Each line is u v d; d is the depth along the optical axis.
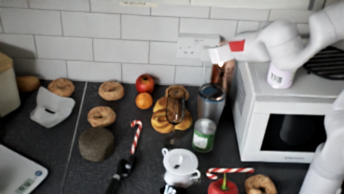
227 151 1.424
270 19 1.494
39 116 1.479
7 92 1.438
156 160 1.375
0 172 1.278
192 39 1.502
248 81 1.313
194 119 1.530
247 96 1.319
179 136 1.462
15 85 1.457
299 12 1.478
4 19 1.487
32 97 1.564
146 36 1.533
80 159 1.359
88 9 1.464
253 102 1.243
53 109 1.519
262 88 1.263
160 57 1.590
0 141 1.396
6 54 1.578
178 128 1.474
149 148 1.412
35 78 1.578
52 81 1.587
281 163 1.400
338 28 0.852
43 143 1.400
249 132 1.295
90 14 1.476
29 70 1.624
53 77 1.645
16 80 1.551
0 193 1.223
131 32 1.522
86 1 1.445
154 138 1.448
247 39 0.984
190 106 1.581
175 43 1.552
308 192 1.244
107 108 1.503
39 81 1.584
